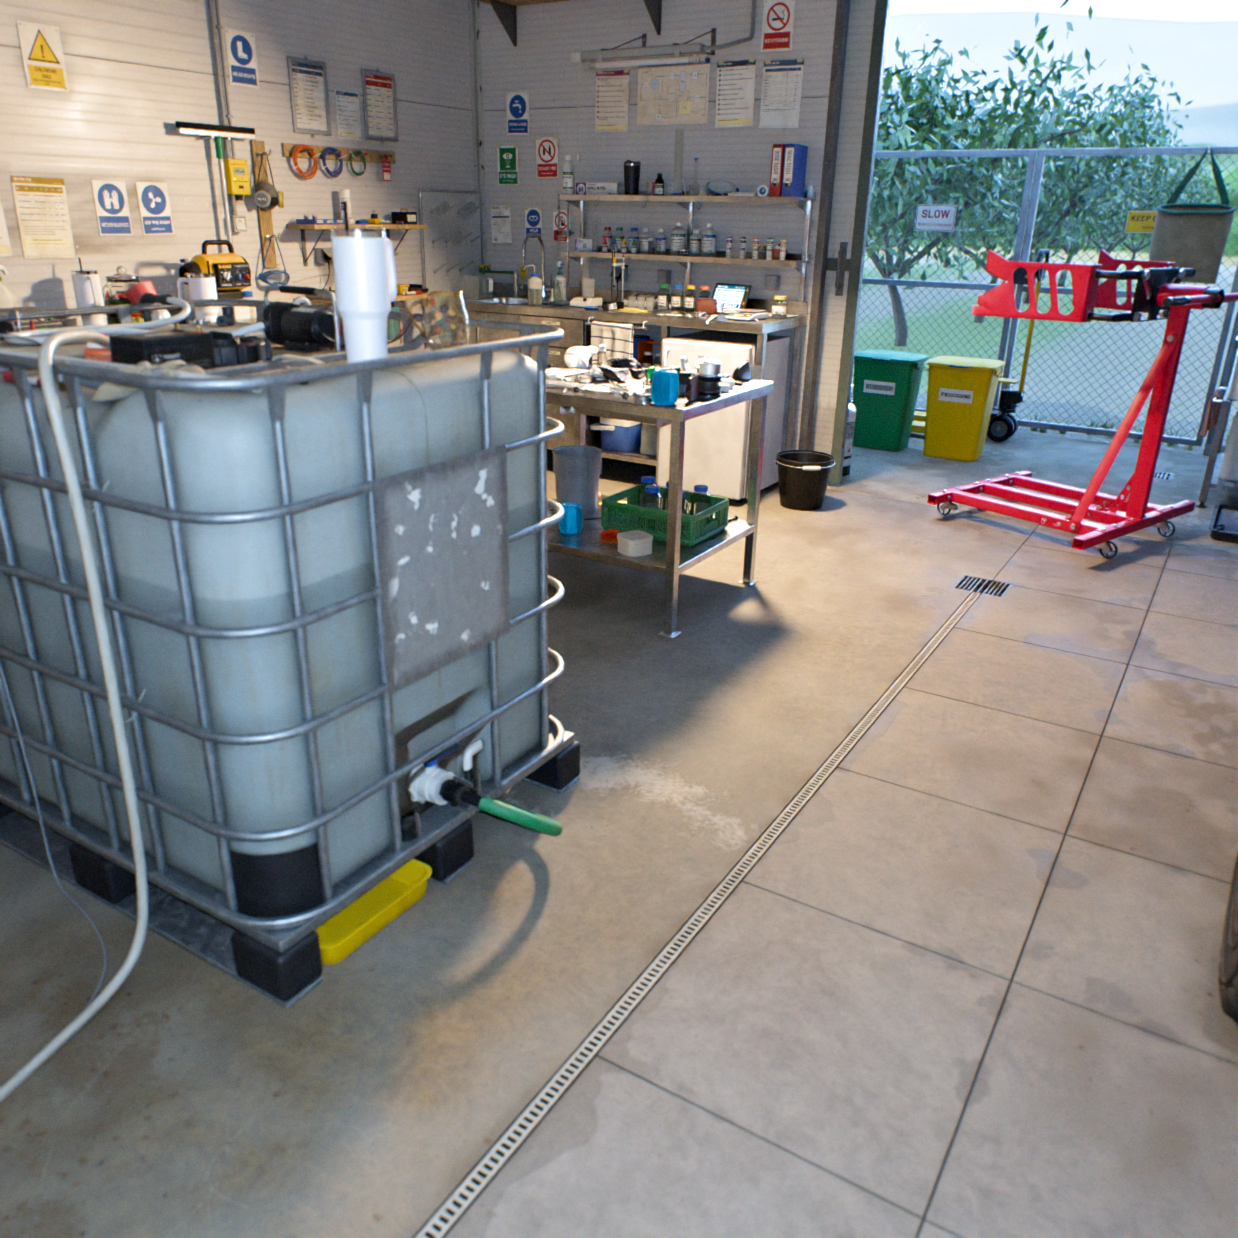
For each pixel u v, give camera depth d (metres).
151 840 1.971
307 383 1.749
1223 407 5.100
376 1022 1.852
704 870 2.297
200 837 1.906
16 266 3.934
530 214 5.921
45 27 3.838
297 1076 1.734
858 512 5.091
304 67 4.844
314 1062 1.763
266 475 1.615
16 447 1.823
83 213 4.109
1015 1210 1.523
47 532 1.857
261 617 1.685
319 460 1.697
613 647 3.462
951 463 6.142
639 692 3.141
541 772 2.585
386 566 1.832
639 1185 1.551
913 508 5.179
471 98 5.844
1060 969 2.014
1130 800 2.606
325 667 1.811
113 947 2.025
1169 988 1.970
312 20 4.832
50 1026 1.829
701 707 3.054
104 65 4.056
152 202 4.344
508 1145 1.615
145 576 1.732
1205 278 6.181
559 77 5.563
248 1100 1.685
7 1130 1.623
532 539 2.278
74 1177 1.547
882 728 2.949
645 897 2.203
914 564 4.345
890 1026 1.864
